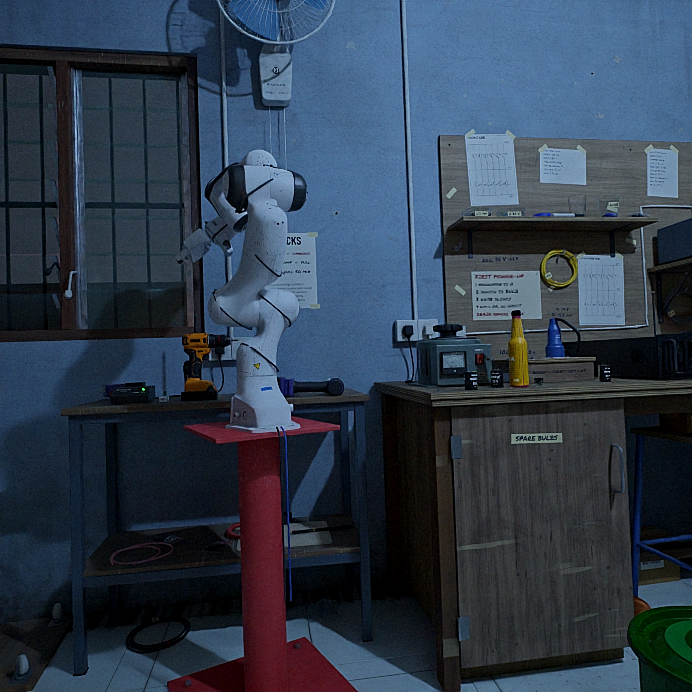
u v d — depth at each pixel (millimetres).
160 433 2047
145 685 1534
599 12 2388
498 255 2259
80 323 2079
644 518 2343
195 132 2126
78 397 2007
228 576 2068
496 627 1468
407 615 1892
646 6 2425
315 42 2188
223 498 2075
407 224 2222
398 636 1752
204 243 1692
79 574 1603
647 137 2405
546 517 1500
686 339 1610
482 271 2246
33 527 1969
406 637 1744
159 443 2045
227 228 1758
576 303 2306
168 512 2042
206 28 2122
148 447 2039
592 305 2316
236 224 1691
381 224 2205
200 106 2109
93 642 1783
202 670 1577
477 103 2286
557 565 1500
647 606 1742
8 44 2013
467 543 1463
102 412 1613
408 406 1906
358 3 2220
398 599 2019
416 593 1878
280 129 2154
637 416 2353
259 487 1402
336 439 2149
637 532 1882
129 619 1936
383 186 2212
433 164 2248
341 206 2182
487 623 1464
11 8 2015
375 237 2200
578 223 2172
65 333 2029
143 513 2029
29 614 1958
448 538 1461
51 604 1970
